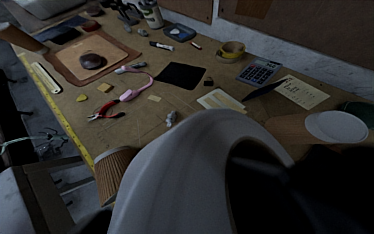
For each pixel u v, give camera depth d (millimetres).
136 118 302
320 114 154
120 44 449
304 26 237
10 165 956
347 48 224
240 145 94
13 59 2027
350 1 179
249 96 251
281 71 320
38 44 454
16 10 724
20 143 1276
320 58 269
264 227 62
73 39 505
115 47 438
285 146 238
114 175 165
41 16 602
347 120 149
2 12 2345
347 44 220
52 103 354
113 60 406
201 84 328
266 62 316
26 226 193
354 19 191
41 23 607
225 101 294
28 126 1365
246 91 303
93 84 372
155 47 422
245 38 348
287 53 307
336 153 217
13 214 202
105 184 158
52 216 218
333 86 285
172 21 502
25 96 1591
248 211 75
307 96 279
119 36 478
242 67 340
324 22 215
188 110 296
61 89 370
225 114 74
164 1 430
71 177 1064
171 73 355
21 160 1187
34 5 565
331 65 266
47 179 265
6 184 226
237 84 316
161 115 298
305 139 174
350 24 198
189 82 333
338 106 262
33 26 601
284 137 209
